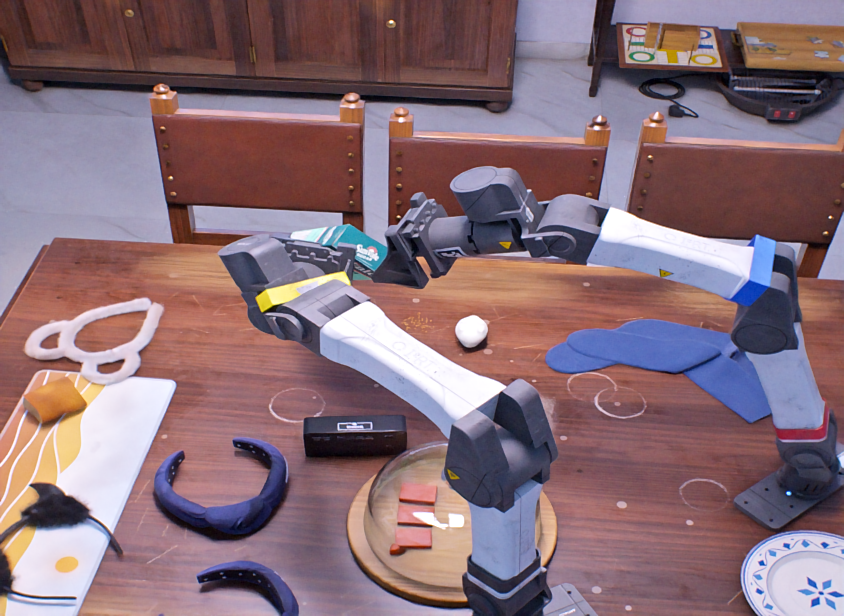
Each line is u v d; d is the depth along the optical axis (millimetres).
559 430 1539
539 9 3698
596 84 3593
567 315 1729
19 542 1380
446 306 1744
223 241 2101
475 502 1030
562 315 1729
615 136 3447
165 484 1400
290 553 1374
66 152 3356
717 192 1890
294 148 1921
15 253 2966
